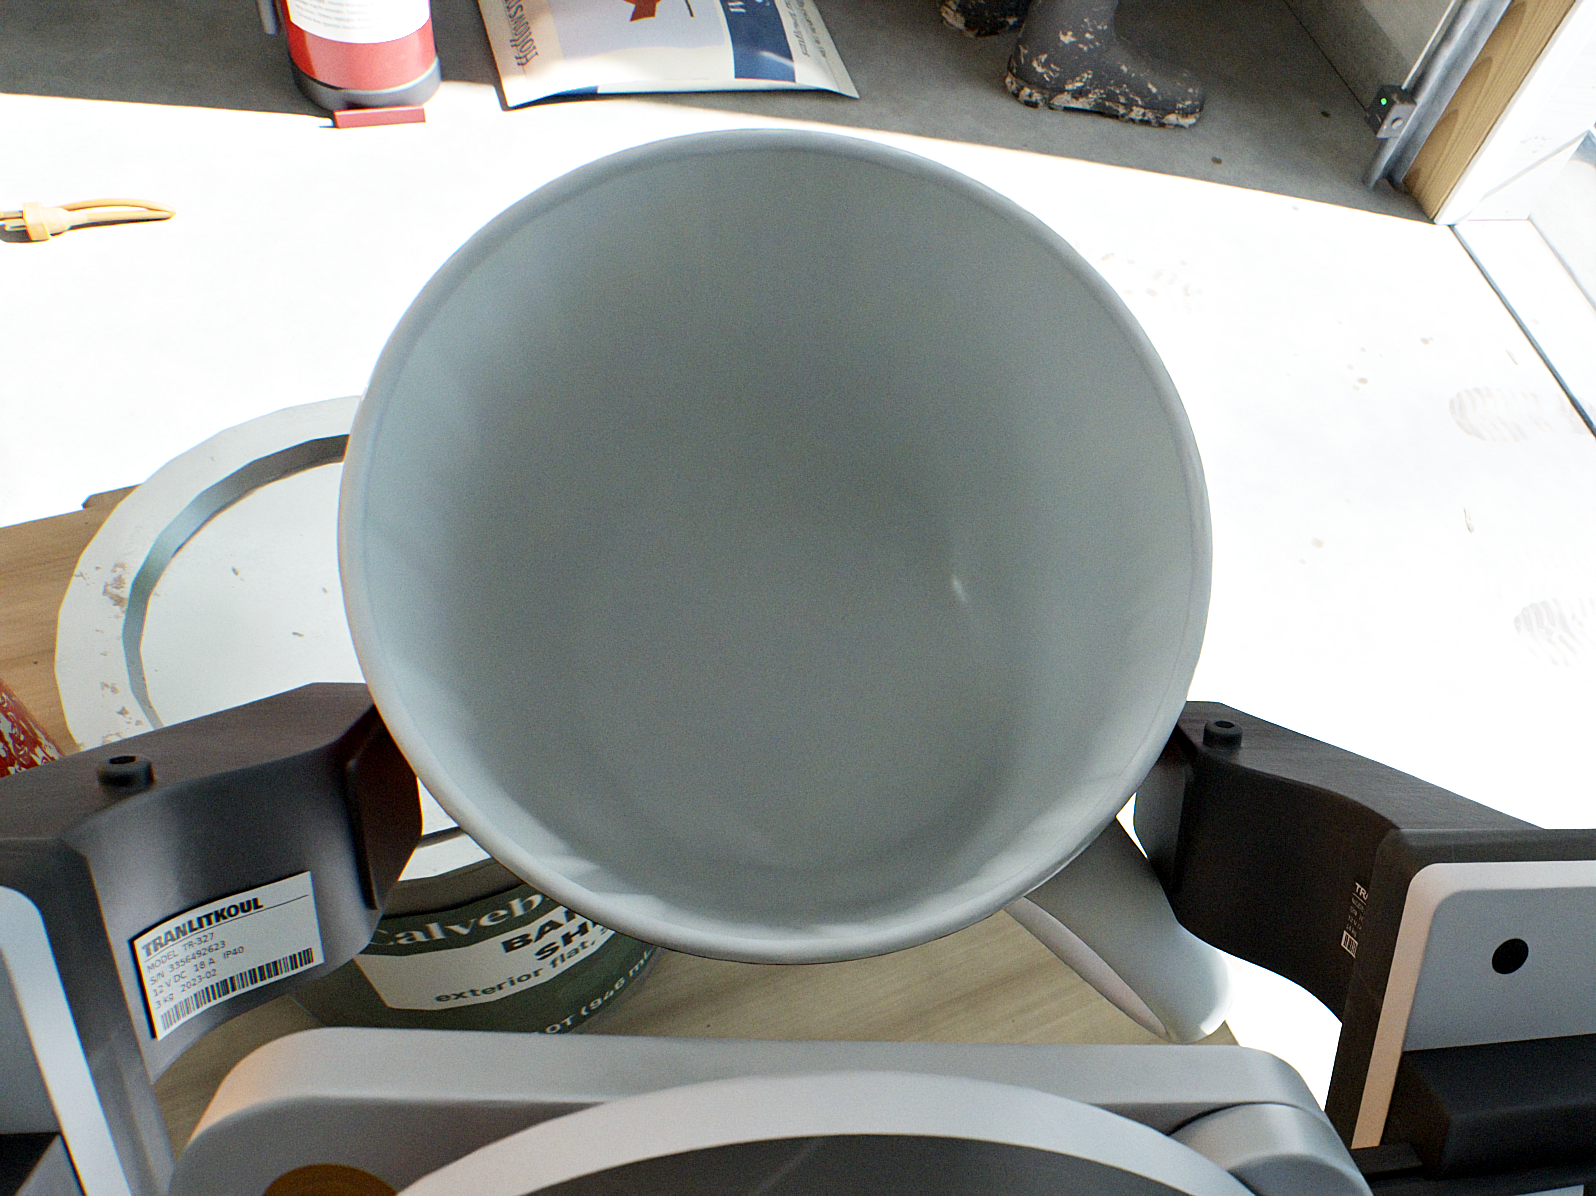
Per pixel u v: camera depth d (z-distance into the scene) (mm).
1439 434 1705
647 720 185
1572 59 1692
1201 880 140
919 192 124
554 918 241
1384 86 1703
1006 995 362
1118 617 163
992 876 136
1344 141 1919
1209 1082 65
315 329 1055
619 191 112
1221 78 1851
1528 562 1674
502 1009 262
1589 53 1715
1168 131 1736
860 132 1471
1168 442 135
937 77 1575
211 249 1034
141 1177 64
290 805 96
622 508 176
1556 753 1548
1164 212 1654
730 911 155
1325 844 131
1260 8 1993
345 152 1139
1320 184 1839
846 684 198
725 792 190
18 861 56
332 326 1064
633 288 132
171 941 89
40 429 904
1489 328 1866
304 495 213
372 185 1139
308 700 108
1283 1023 1231
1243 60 1900
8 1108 55
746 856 188
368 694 113
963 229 130
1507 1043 94
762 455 189
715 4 1346
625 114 1321
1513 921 90
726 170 117
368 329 1080
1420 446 1676
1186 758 139
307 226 1089
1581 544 1741
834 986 340
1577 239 2101
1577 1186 90
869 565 200
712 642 189
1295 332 1664
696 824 186
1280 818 133
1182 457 133
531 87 1257
